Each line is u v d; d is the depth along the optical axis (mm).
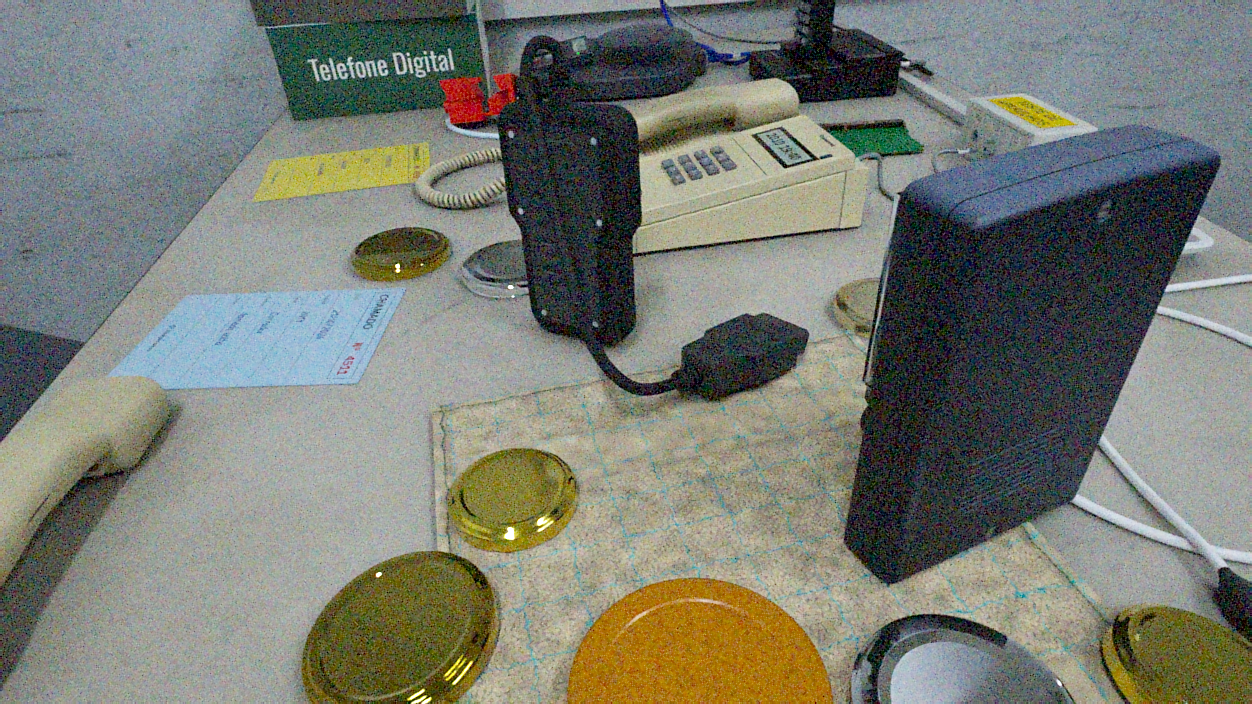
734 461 334
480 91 769
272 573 299
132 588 296
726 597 262
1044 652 251
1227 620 264
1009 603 267
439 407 376
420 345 432
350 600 274
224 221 592
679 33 865
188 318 468
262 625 279
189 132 1099
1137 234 220
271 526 320
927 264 206
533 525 295
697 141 582
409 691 240
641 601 263
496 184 577
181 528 321
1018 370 231
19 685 264
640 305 458
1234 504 307
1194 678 231
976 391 227
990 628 249
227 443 367
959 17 1153
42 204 1130
